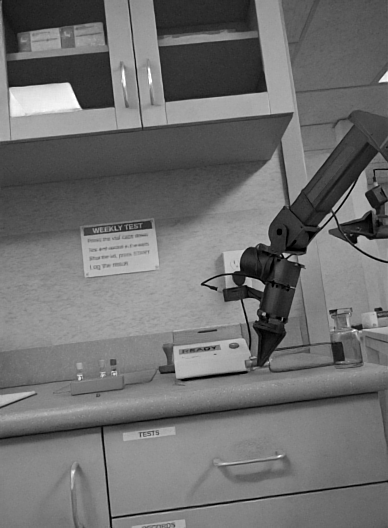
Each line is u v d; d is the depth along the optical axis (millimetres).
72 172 1443
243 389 849
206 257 1497
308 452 860
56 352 1433
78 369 1012
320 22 2623
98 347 1438
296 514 848
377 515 851
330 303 3806
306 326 1482
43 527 834
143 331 1466
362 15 2605
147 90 1202
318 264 1490
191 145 1342
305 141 4377
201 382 958
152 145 1309
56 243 1490
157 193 1516
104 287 1478
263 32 1228
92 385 999
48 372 1426
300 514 848
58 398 974
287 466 857
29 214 1497
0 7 1217
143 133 1225
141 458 851
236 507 846
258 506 848
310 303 1476
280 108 1206
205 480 850
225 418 863
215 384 897
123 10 1224
